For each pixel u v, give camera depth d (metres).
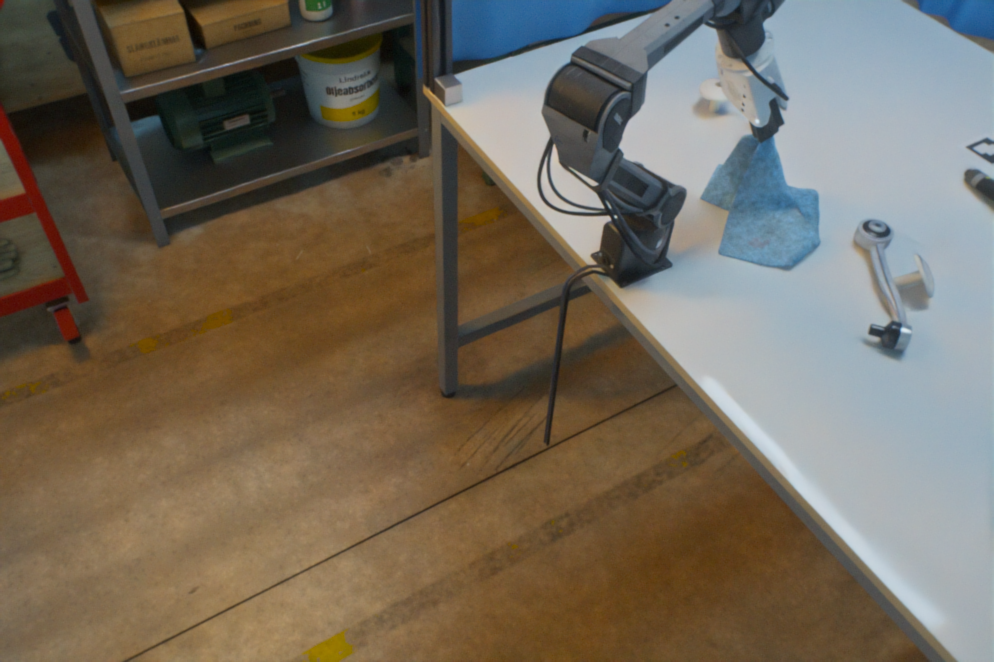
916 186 1.466
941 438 1.141
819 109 1.601
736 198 1.382
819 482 1.094
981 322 1.273
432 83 1.591
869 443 1.133
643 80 0.971
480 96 1.610
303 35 2.451
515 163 1.487
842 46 1.736
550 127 1.021
